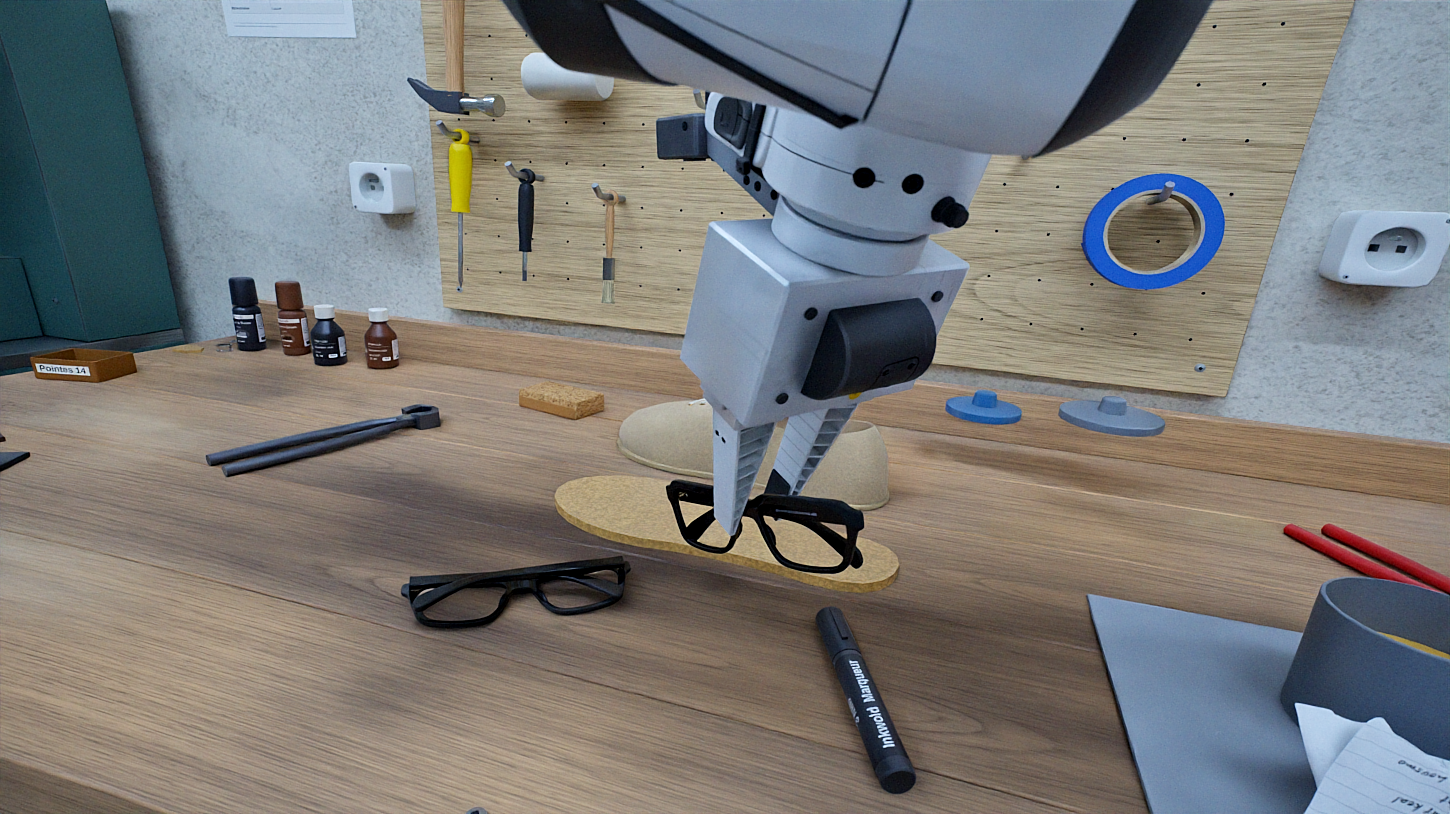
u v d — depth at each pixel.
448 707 0.383
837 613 0.452
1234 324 0.734
